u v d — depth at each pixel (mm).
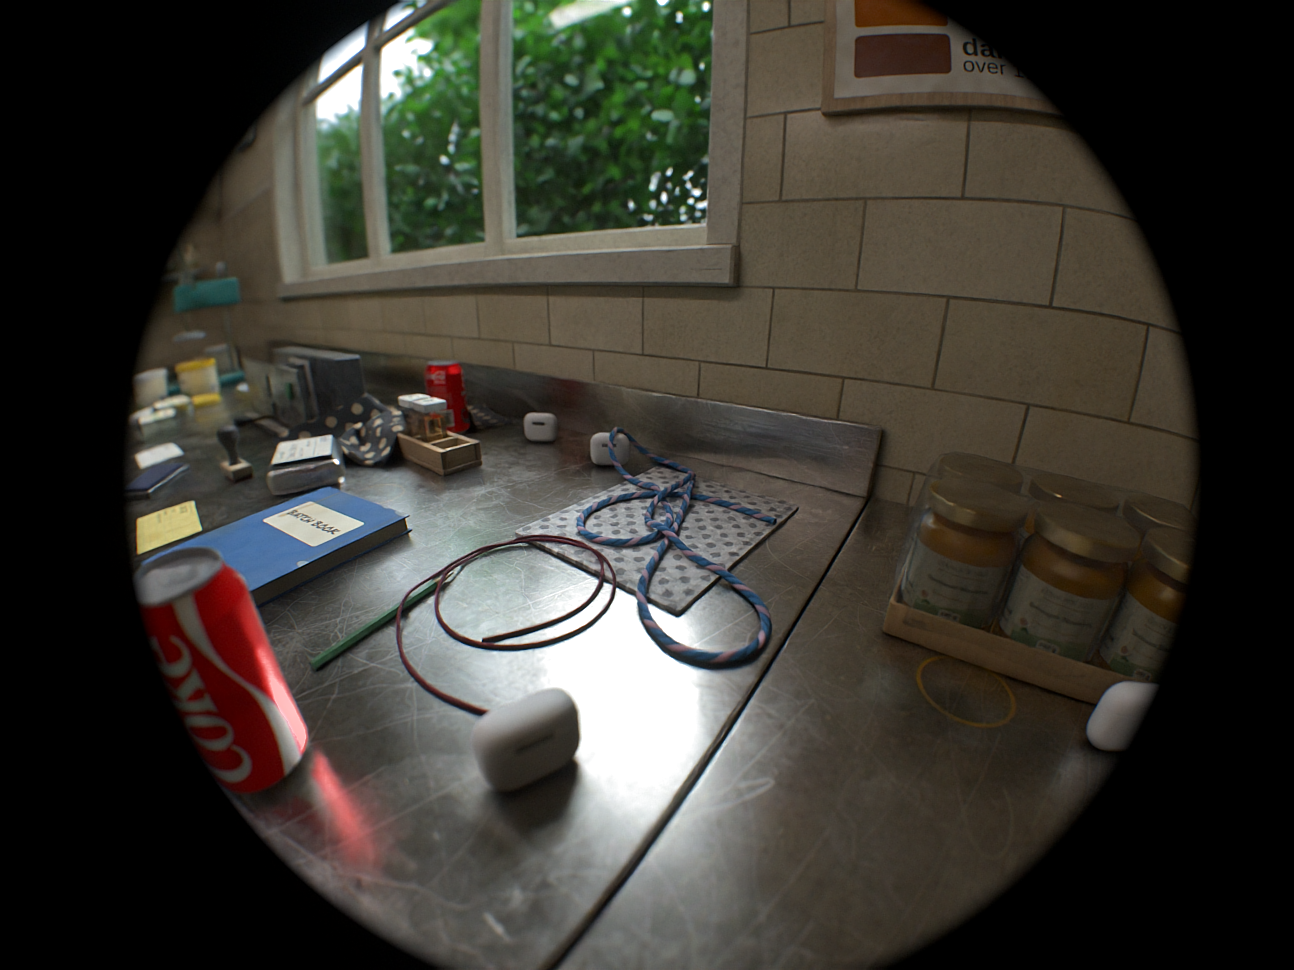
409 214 2445
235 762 180
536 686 285
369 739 239
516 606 359
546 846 194
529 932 159
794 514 523
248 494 534
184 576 175
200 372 1058
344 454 663
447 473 608
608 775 231
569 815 209
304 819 189
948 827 199
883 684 290
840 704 276
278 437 655
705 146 1524
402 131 2474
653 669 302
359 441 723
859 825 204
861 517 519
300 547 392
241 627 184
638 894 177
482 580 390
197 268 1612
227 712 175
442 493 555
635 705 274
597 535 442
